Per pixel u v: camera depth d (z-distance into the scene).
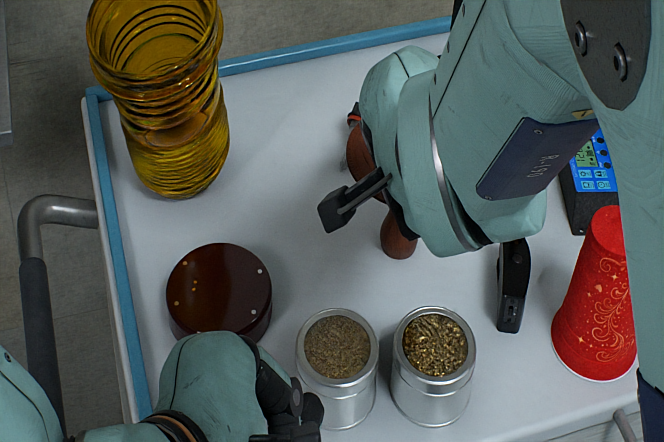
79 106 1.276
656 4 0.233
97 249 1.405
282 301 0.979
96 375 1.533
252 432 0.677
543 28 0.337
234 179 1.073
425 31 1.218
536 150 0.455
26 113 1.259
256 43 1.300
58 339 1.474
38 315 1.032
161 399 0.668
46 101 1.258
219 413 0.661
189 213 1.042
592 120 0.427
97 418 1.584
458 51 0.466
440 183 0.583
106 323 1.483
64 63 1.237
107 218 1.018
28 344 1.018
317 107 1.143
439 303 0.983
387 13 1.330
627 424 0.916
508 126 0.448
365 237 1.030
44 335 1.019
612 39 0.257
